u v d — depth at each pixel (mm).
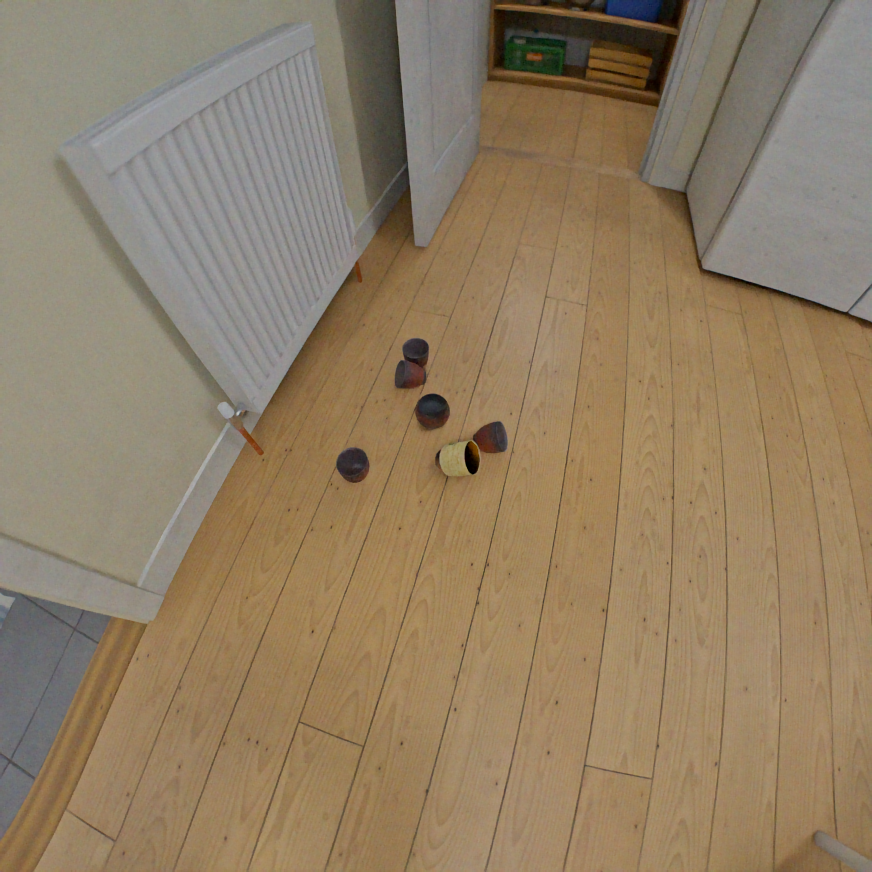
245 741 691
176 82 490
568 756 680
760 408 1061
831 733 658
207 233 623
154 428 728
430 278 1327
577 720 710
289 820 626
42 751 650
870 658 722
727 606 804
